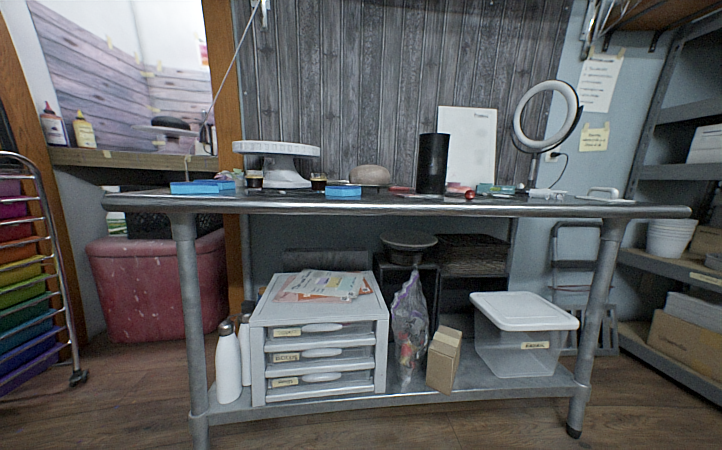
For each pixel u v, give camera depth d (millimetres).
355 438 934
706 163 1161
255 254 1252
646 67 1310
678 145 1417
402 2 1111
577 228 1450
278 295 891
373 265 1204
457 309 1335
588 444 976
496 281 1194
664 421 1102
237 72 1085
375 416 1015
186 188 642
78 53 1385
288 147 851
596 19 1223
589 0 1213
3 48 1102
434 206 669
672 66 1277
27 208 1138
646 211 748
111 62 1558
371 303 869
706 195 1473
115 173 1558
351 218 1276
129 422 994
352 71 1138
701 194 1494
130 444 923
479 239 1264
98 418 1015
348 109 1166
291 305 839
